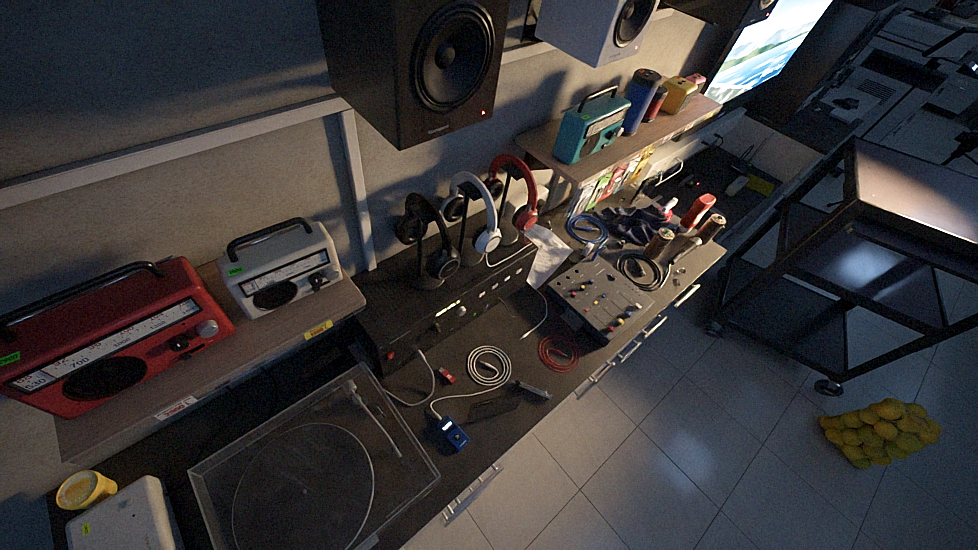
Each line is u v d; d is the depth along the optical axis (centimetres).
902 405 168.4
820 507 174.5
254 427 95.6
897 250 144.5
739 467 182.1
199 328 55.4
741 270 235.7
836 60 198.4
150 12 44.3
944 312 164.0
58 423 52.4
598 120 92.2
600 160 102.7
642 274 137.0
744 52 147.6
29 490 80.4
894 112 298.7
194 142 54.8
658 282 136.6
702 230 147.7
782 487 178.3
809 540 165.9
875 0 194.7
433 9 38.9
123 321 47.9
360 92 49.7
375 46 41.6
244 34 51.4
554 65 96.9
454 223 116.7
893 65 308.2
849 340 234.2
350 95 52.6
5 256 51.0
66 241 54.3
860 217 153.2
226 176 62.6
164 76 49.0
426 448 96.2
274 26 53.0
